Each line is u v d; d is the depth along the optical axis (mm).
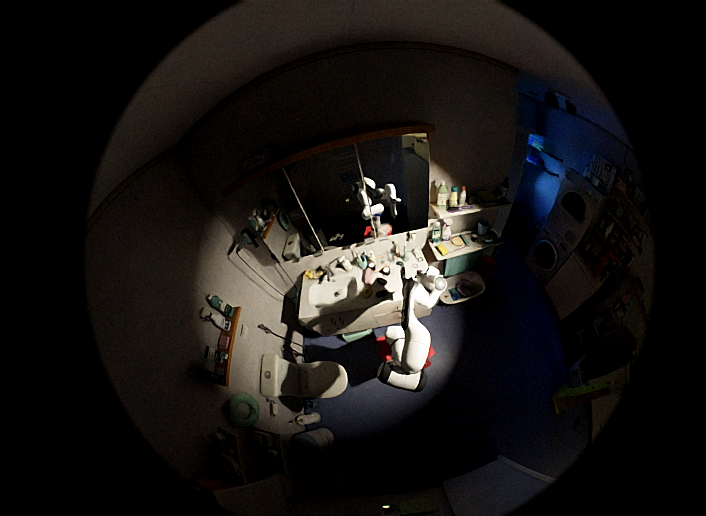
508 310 1727
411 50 428
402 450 1008
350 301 1366
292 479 563
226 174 798
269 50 230
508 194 1374
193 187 738
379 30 267
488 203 1085
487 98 607
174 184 553
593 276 764
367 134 641
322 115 703
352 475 830
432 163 997
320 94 607
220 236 1041
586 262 888
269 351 1314
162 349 347
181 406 280
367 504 427
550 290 1511
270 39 163
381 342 1235
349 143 663
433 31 238
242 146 707
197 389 459
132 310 219
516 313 1662
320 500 439
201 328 692
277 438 645
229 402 617
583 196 735
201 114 402
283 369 1192
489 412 1041
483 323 1734
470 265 1783
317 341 2022
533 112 1106
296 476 629
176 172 549
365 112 724
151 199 378
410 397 1409
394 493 583
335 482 734
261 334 1291
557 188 1404
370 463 937
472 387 1301
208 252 896
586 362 657
